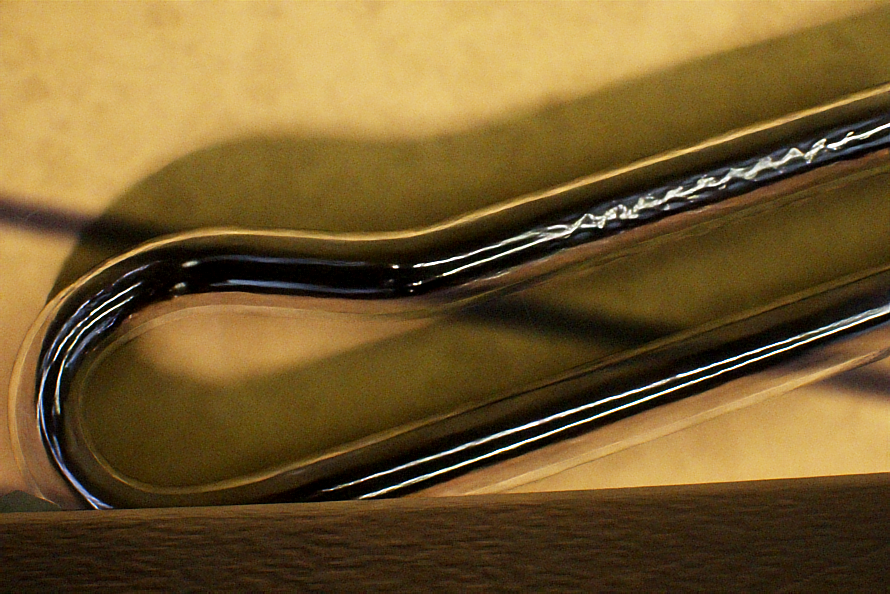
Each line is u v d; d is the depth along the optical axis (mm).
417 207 248
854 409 246
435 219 248
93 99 248
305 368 239
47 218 242
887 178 258
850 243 254
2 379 234
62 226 242
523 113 255
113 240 242
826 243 253
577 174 253
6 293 238
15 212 242
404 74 255
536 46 259
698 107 258
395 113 253
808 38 264
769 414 244
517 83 256
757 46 263
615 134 255
